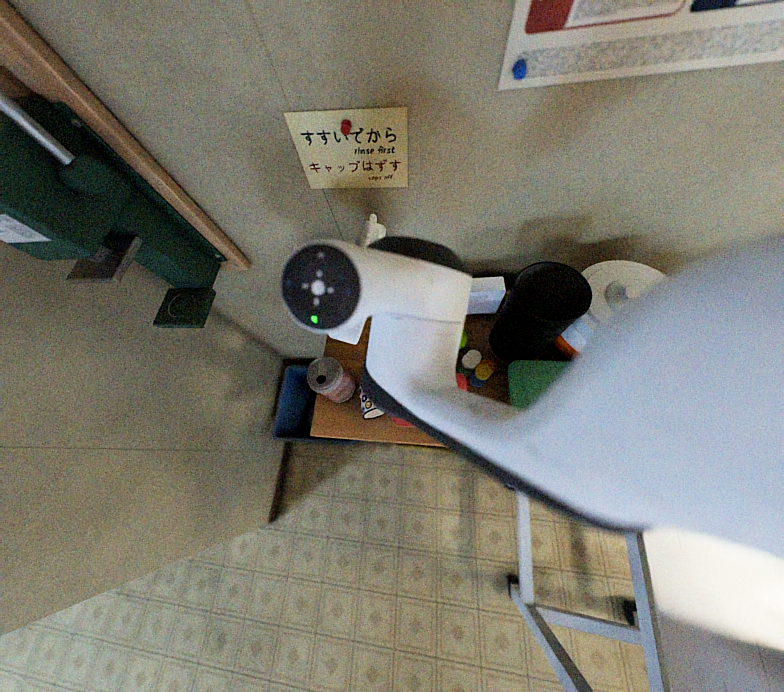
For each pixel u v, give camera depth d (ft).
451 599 3.408
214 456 2.898
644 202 1.341
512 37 0.850
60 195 1.086
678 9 0.774
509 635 3.205
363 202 1.468
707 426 0.258
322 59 0.938
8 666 3.809
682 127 1.040
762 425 0.228
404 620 3.394
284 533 3.965
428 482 3.956
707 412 0.258
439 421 0.689
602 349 0.358
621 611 3.150
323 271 0.695
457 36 0.861
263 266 2.077
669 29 0.810
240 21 0.868
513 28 0.832
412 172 1.290
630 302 0.369
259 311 2.806
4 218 0.989
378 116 1.080
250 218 1.637
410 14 0.826
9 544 1.488
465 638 3.250
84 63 0.999
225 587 3.807
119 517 2.015
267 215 1.605
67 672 3.683
